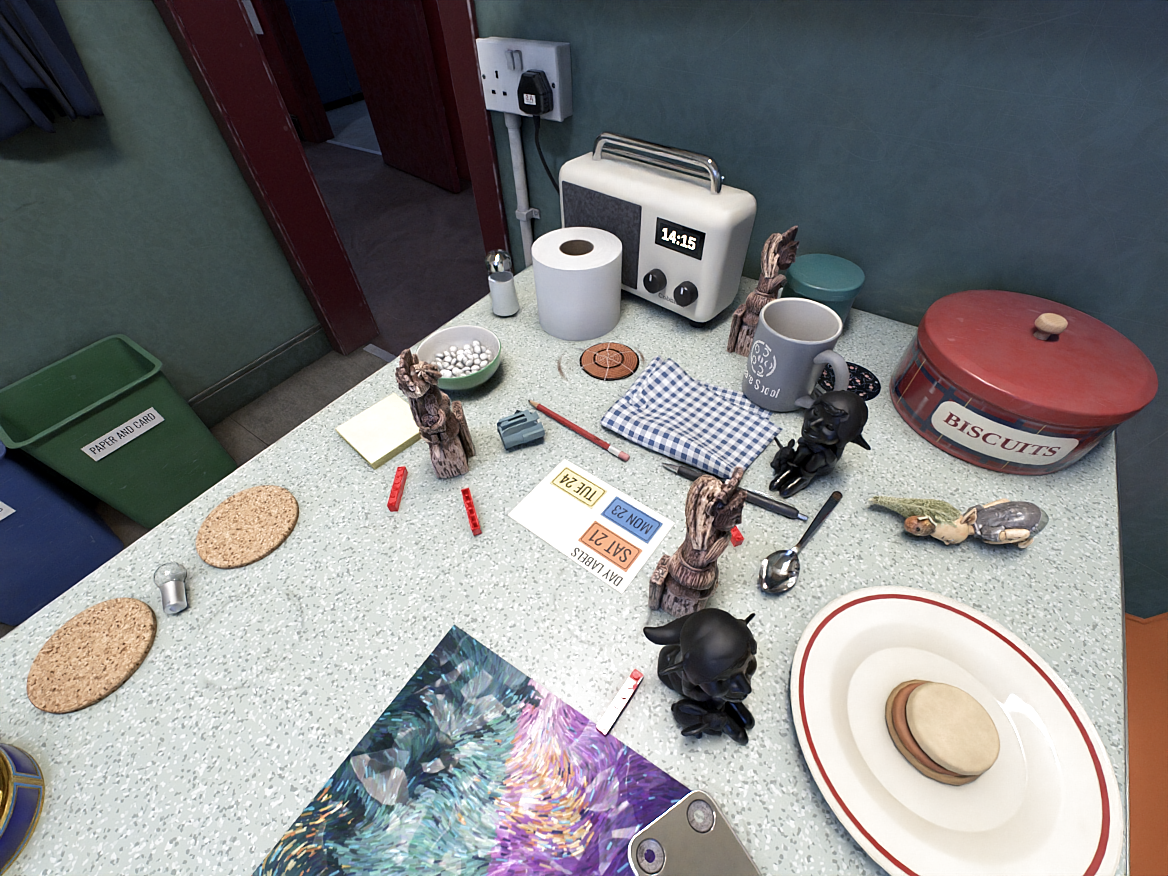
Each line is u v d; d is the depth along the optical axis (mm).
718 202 509
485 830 290
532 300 677
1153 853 454
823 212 591
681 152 520
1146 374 406
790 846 281
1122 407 384
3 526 1040
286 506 449
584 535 423
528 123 745
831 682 326
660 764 311
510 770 311
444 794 303
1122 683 331
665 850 277
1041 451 423
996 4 404
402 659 360
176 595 384
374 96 2822
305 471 485
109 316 1259
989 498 436
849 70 489
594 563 406
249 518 442
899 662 340
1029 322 453
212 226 1368
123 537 1314
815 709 314
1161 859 447
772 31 504
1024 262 508
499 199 865
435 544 424
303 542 430
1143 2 359
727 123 587
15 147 1004
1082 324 452
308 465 490
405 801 301
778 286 526
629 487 458
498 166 830
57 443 1059
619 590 390
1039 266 503
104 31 1038
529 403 539
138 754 322
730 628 268
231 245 1428
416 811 297
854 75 490
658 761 312
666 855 275
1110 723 314
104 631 374
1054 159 445
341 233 2523
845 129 524
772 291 513
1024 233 493
